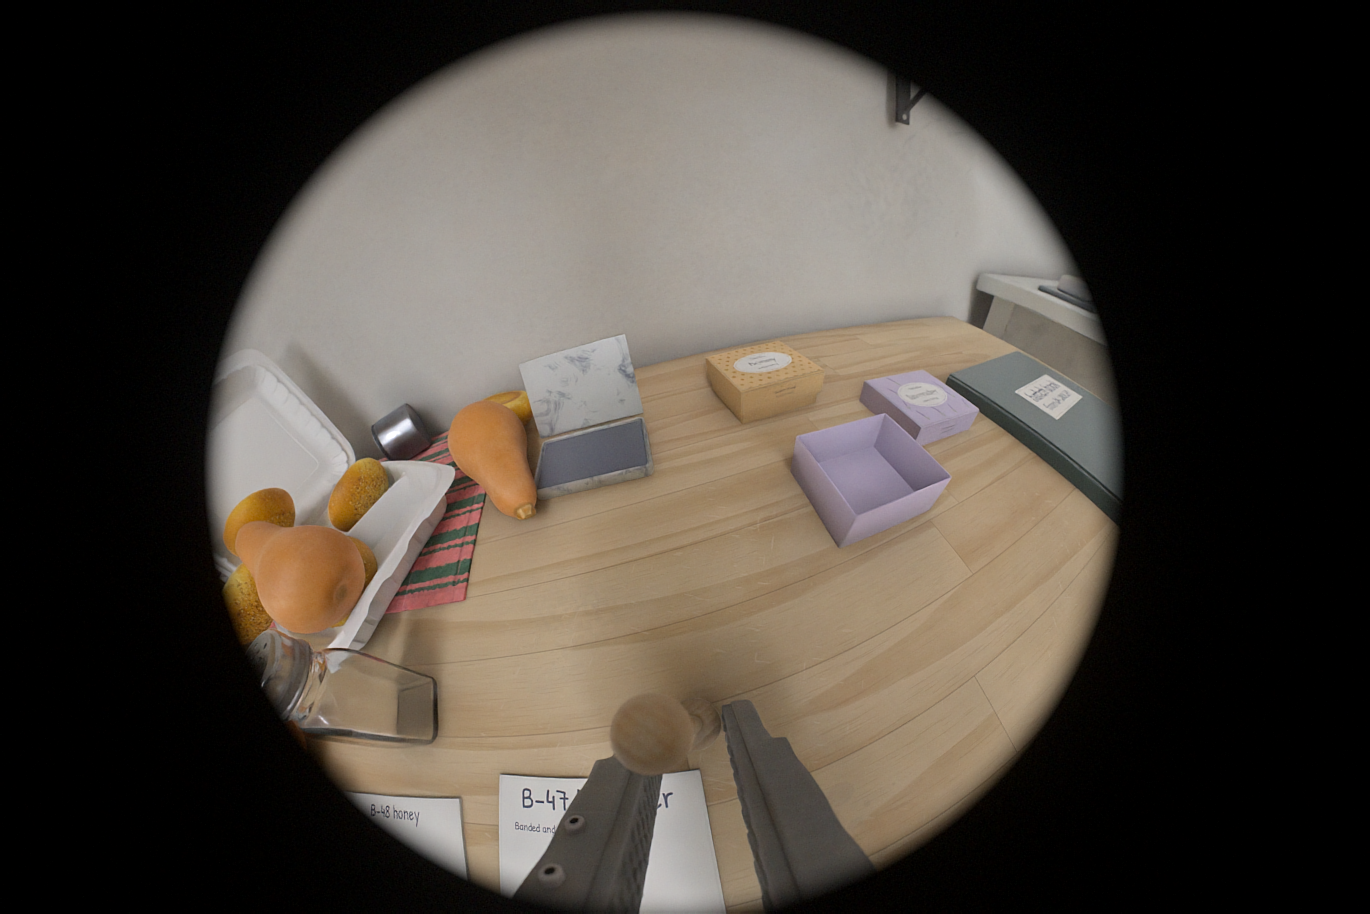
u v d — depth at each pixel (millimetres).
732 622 138
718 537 175
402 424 268
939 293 360
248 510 126
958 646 100
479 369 313
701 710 92
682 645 134
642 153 205
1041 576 103
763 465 209
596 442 242
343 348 239
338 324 221
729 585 153
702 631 138
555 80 143
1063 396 175
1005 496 145
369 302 222
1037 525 124
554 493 216
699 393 288
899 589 129
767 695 111
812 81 162
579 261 266
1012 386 199
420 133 140
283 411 193
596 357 236
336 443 233
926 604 119
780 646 125
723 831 73
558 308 294
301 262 164
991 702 77
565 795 87
